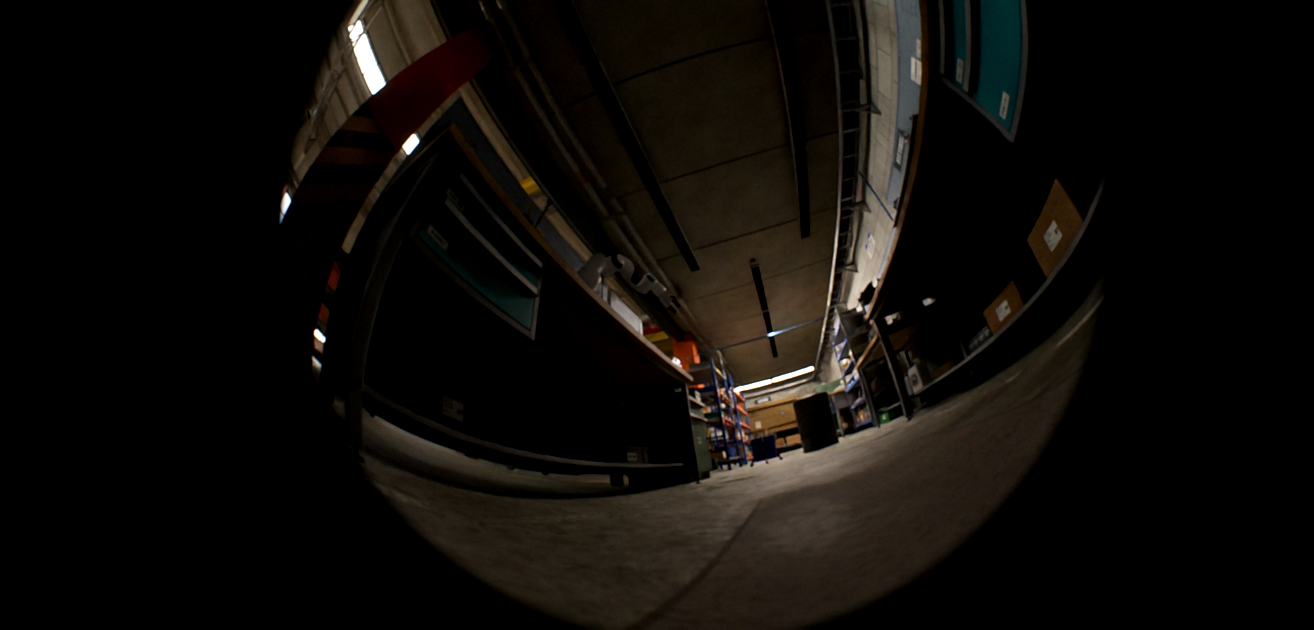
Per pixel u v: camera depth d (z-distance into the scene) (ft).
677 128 9.525
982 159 3.159
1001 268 3.662
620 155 9.930
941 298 6.005
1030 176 2.450
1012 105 1.250
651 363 5.585
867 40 6.165
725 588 0.368
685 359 18.813
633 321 11.016
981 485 0.294
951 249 4.947
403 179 2.083
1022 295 2.354
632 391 7.151
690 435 6.084
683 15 6.894
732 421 14.002
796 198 12.418
